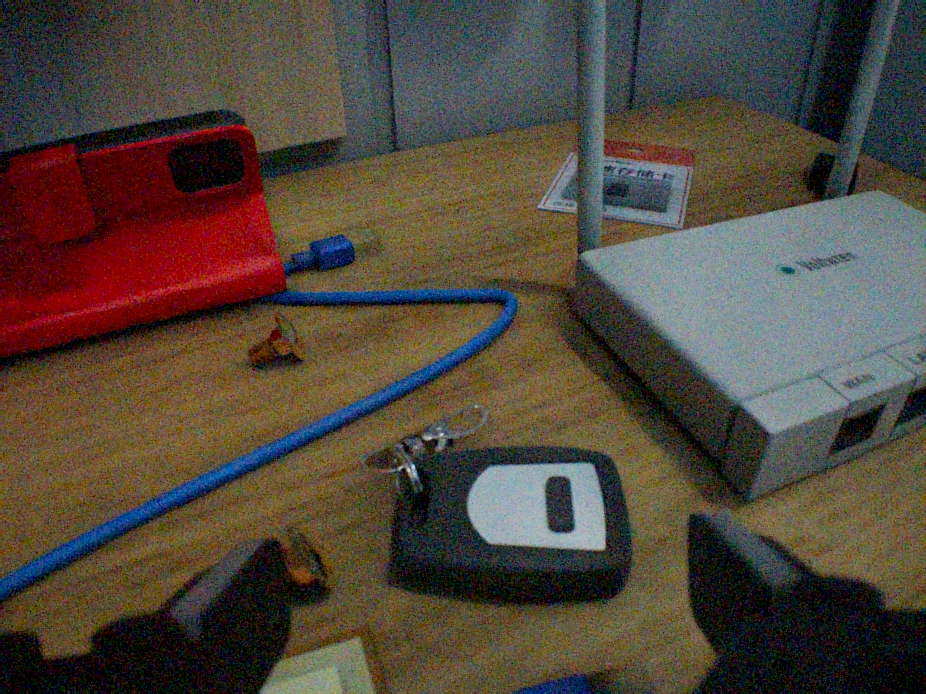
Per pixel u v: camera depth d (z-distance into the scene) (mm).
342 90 397
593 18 221
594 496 186
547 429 225
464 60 420
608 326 250
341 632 168
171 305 267
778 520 192
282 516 198
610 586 170
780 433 180
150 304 264
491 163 410
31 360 261
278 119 372
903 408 204
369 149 425
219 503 202
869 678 80
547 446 199
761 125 466
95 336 273
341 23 375
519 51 433
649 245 263
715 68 511
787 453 189
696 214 351
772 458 187
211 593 104
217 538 191
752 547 107
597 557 168
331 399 239
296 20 347
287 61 357
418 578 175
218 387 246
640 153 418
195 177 270
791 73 549
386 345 264
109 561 184
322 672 153
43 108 314
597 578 167
